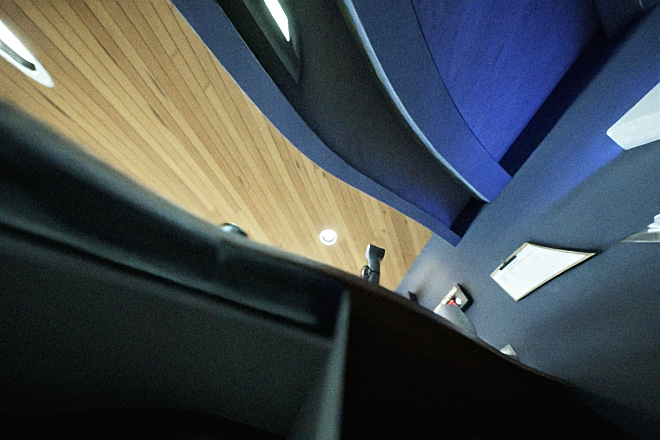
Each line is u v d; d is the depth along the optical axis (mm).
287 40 1161
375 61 1013
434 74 1016
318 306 292
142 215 252
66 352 305
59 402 453
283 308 259
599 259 748
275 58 1212
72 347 294
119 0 1366
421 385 657
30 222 192
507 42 1204
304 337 268
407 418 892
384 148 1346
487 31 1183
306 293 299
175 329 254
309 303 288
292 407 438
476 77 1233
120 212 240
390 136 1313
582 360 672
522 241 999
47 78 1573
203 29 1025
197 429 537
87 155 277
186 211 299
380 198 1331
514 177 1231
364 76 1207
